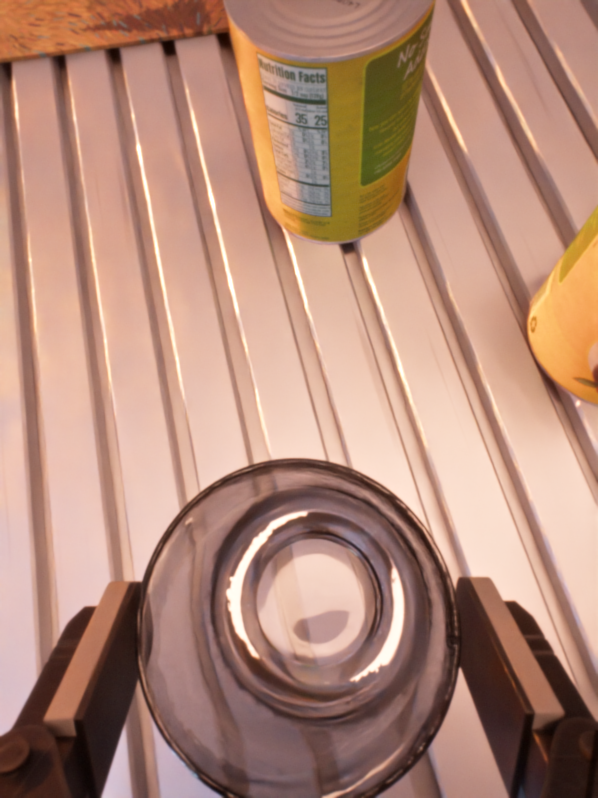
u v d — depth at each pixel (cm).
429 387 23.9
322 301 25.9
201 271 27.1
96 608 11.4
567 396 23.6
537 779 9.1
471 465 22.6
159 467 23.9
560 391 24.1
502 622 11.0
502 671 10.0
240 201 28.2
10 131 32.5
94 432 24.8
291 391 24.5
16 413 25.5
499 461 23.8
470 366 24.9
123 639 11.2
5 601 22.7
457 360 25.5
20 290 28.3
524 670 9.9
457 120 28.6
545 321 22.2
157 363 25.7
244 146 29.5
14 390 25.9
